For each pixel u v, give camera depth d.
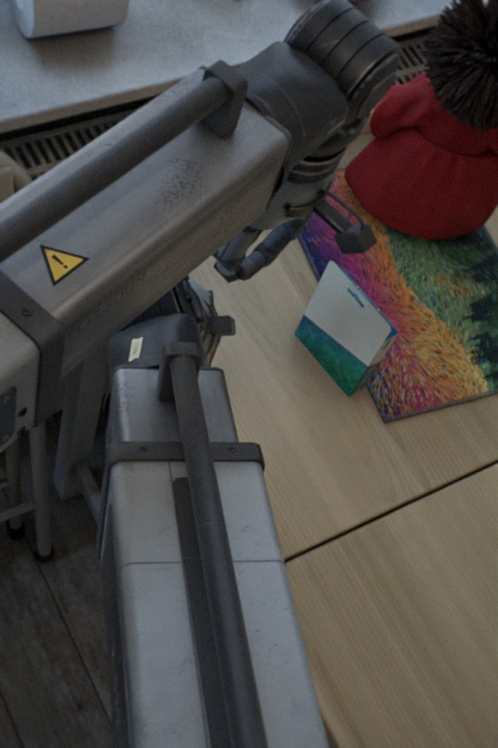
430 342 1.186
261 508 0.560
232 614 0.466
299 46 0.641
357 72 0.633
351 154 1.307
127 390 0.627
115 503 0.550
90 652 1.669
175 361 0.601
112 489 0.563
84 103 1.087
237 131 0.572
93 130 1.264
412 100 1.116
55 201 0.479
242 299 1.164
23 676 1.630
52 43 1.114
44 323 0.477
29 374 0.485
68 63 1.105
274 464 1.071
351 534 1.051
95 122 1.270
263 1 1.217
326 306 1.079
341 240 0.770
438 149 1.133
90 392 1.459
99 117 1.323
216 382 0.647
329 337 1.102
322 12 0.639
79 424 1.535
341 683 0.975
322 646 0.988
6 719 1.595
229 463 0.582
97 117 1.321
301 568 1.022
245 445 0.593
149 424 0.607
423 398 1.147
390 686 0.984
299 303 1.178
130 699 0.465
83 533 1.763
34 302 0.481
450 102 1.026
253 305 1.163
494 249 1.276
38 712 1.609
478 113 1.011
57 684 1.635
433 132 1.125
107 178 0.496
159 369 0.621
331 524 1.052
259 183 0.587
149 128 0.511
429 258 1.247
